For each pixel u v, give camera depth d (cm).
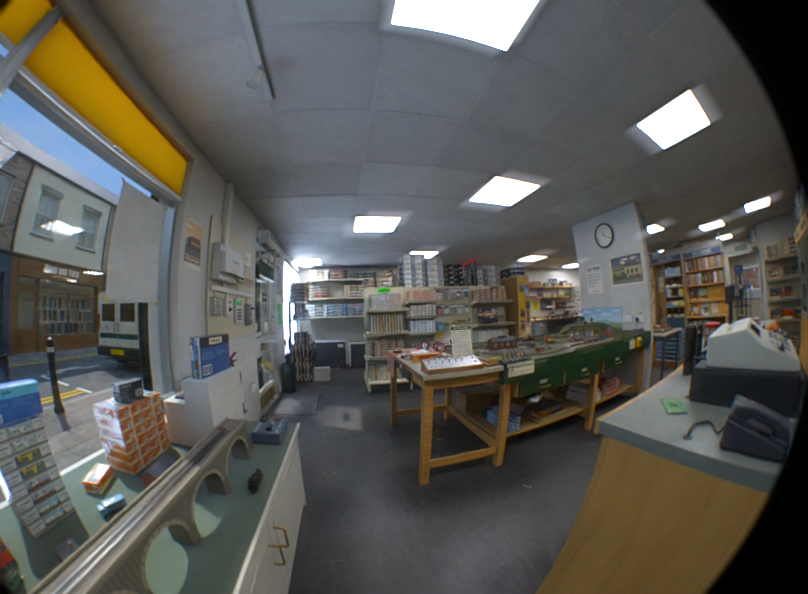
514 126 128.1
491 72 88.3
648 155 101.3
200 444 66.7
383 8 59.8
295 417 284.6
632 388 181.5
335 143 161.9
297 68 92.7
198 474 50.6
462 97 111.4
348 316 603.4
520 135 135.7
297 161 181.6
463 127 138.8
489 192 231.8
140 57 56.0
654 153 95.1
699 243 203.4
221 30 60.2
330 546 93.0
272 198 243.0
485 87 99.9
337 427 257.9
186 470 49.9
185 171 137.0
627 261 205.0
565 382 157.0
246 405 236.0
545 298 677.7
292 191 232.5
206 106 106.0
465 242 426.7
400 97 116.7
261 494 66.9
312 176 207.1
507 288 436.6
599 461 38.8
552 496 100.4
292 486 101.7
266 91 103.4
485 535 87.8
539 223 306.8
